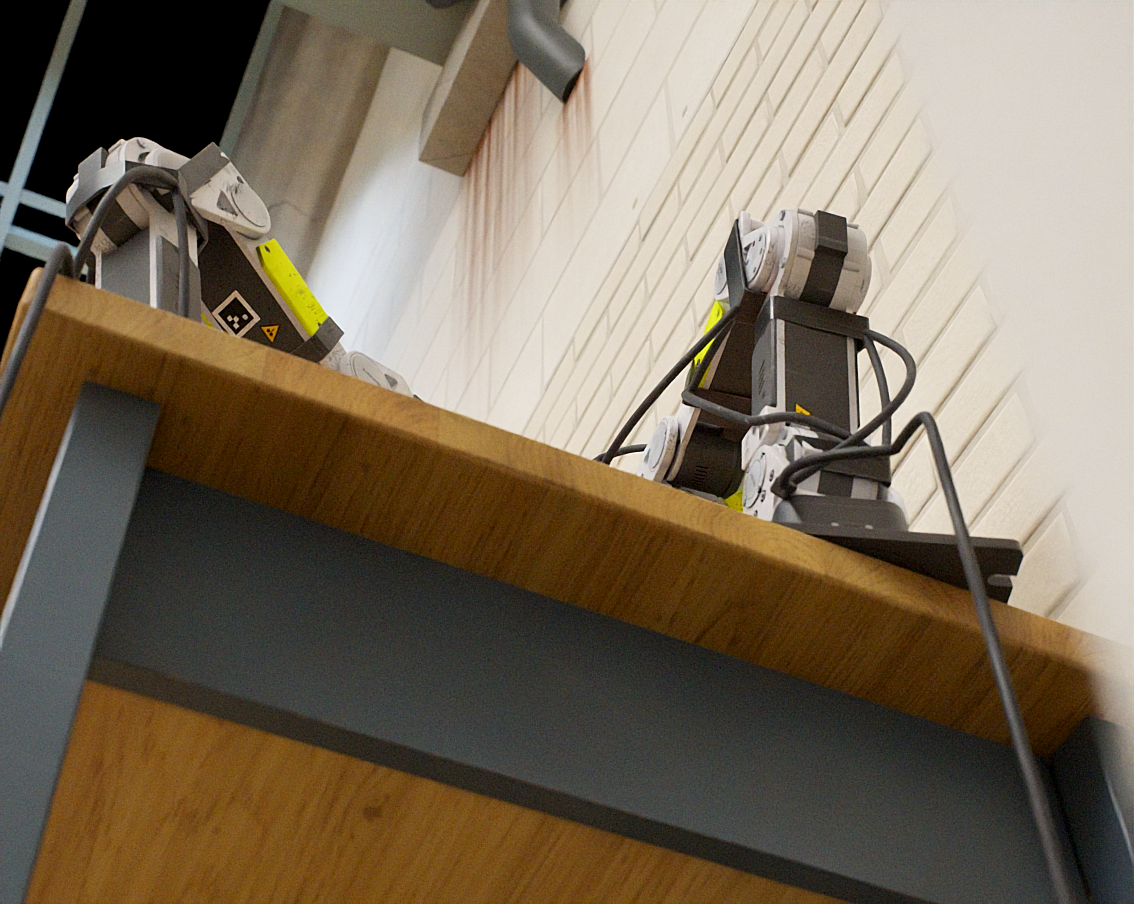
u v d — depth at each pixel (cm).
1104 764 103.7
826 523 108.0
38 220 630.9
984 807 103.1
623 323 252.5
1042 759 108.9
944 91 16.8
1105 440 12.3
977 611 85.3
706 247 228.9
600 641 100.0
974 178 15.6
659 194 256.5
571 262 292.3
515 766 90.1
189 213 127.6
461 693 92.4
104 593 81.4
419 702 90.6
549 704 94.5
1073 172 14.0
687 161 250.0
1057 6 15.2
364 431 94.1
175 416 93.4
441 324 381.7
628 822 91.5
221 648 87.8
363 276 518.7
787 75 220.6
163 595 88.8
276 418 93.6
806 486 114.1
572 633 99.5
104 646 84.8
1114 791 102.1
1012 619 105.2
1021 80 15.3
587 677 97.3
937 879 96.9
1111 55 14.0
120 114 629.0
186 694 85.8
